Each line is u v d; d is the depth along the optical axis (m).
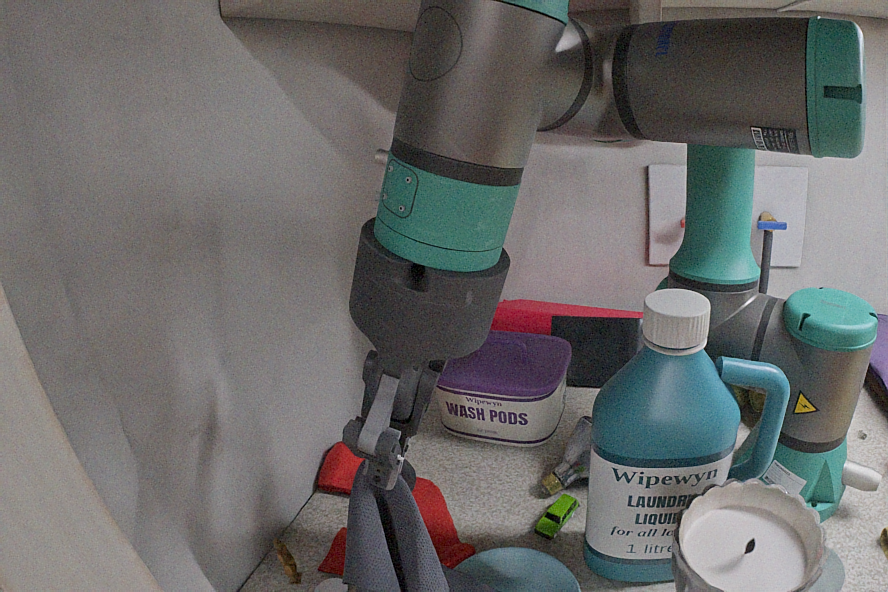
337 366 0.598
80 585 0.140
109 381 0.309
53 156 0.261
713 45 0.183
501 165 0.209
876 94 0.546
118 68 0.299
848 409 0.341
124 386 0.322
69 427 0.233
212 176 0.402
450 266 0.226
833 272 0.677
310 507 0.519
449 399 0.588
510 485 0.518
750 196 0.389
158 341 0.353
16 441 0.126
